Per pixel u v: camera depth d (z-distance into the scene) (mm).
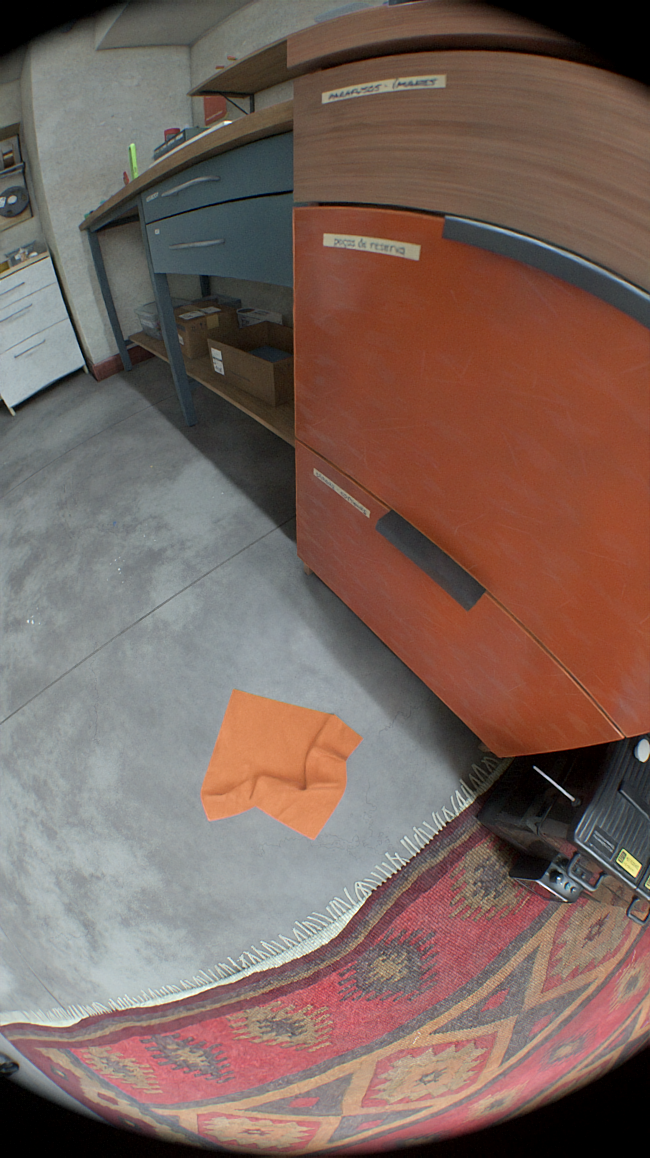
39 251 968
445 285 178
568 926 290
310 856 486
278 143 199
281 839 506
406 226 159
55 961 238
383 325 245
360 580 571
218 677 685
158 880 436
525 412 197
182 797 543
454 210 126
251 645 726
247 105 415
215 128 195
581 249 88
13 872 364
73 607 763
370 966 327
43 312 1102
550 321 139
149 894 414
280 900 431
